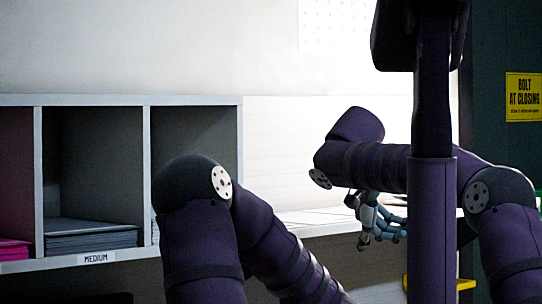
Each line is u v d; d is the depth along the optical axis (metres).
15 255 1.562
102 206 1.800
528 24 3.403
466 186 1.440
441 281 1.114
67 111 1.874
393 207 2.366
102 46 1.987
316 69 2.390
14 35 1.855
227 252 1.269
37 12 1.889
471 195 1.420
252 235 1.366
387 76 2.562
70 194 1.867
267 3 2.288
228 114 1.883
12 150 1.622
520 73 3.364
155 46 2.075
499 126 3.278
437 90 1.121
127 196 1.752
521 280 1.330
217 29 2.188
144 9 2.057
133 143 1.741
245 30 2.242
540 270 1.337
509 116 3.317
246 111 2.210
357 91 2.485
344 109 2.420
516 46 3.352
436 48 1.121
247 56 2.245
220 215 1.287
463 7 1.169
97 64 1.979
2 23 1.838
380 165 1.581
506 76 3.309
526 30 3.394
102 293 1.949
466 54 2.774
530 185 1.422
